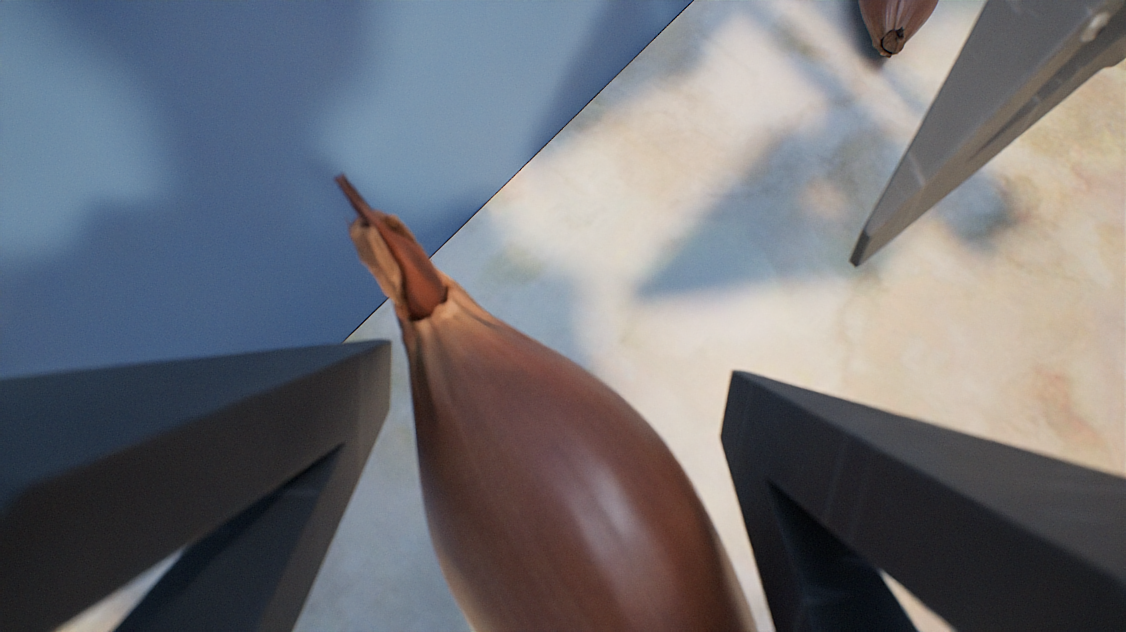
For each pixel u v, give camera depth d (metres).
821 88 0.358
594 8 0.310
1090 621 0.051
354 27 0.217
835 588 0.094
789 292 0.318
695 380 0.303
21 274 0.180
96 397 0.069
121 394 0.072
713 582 0.103
